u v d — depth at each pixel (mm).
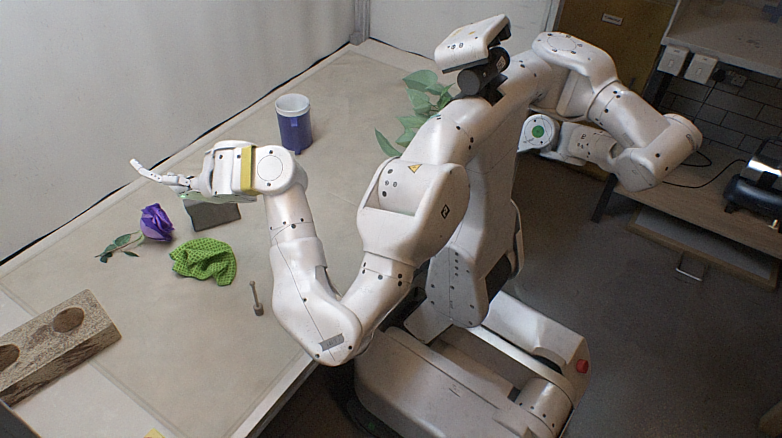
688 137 968
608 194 2276
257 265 1266
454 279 1152
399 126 1686
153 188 1450
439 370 1448
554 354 1466
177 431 980
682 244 2278
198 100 1563
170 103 1469
